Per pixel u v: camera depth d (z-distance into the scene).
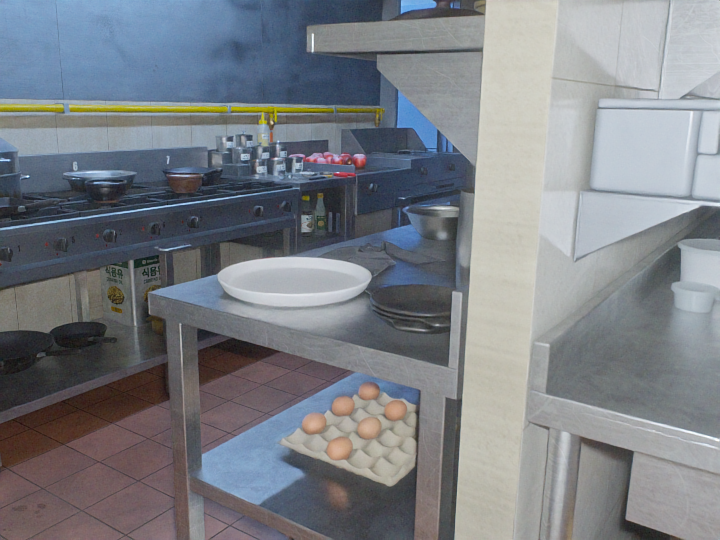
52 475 2.174
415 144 4.902
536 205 0.742
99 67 3.019
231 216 2.835
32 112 2.800
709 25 1.093
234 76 3.697
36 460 2.262
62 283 3.028
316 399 1.540
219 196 2.790
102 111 3.004
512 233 0.764
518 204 0.754
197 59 3.468
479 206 0.780
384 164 4.122
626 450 1.379
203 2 3.446
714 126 0.760
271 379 2.963
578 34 0.758
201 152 3.421
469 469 0.853
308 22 4.134
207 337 2.882
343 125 4.588
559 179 0.778
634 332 1.007
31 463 2.242
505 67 0.734
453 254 1.513
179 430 1.204
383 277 1.299
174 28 3.322
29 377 2.432
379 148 4.634
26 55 2.742
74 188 2.696
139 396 2.766
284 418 1.444
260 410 2.663
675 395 0.787
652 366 0.874
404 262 1.427
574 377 0.833
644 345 0.952
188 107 3.395
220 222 2.788
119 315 3.030
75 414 2.597
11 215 2.111
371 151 4.559
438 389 0.869
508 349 0.793
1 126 2.704
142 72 3.208
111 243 2.370
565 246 0.835
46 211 2.291
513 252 0.767
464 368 0.832
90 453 2.313
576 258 0.867
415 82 0.895
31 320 2.932
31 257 2.134
